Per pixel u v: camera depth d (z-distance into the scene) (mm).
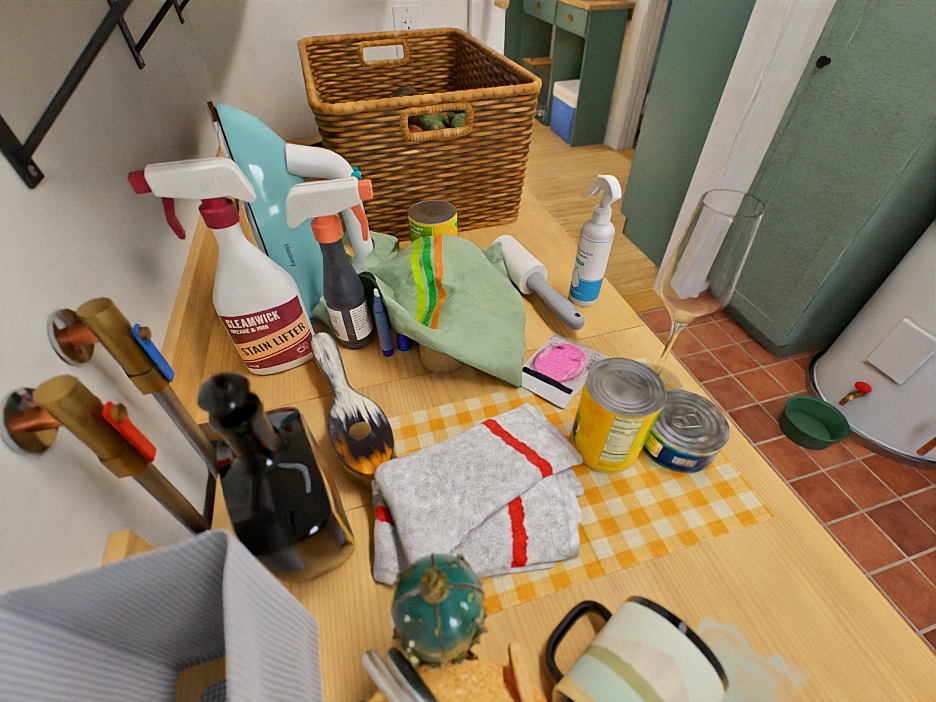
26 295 331
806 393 1722
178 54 821
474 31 1099
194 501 515
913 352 1325
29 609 234
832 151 1429
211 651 353
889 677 345
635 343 611
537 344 611
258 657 242
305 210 469
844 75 1351
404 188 725
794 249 1624
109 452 329
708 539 420
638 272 2301
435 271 596
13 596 222
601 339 617
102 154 480
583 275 630
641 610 317
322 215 477
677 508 442
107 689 278
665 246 2236
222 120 473
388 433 466
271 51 1027
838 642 361
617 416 401
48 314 349
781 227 1655
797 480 1462
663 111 2051
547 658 342
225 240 452
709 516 436
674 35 1894
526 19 3815
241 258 467
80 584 231
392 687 290
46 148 390
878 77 1269
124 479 397
